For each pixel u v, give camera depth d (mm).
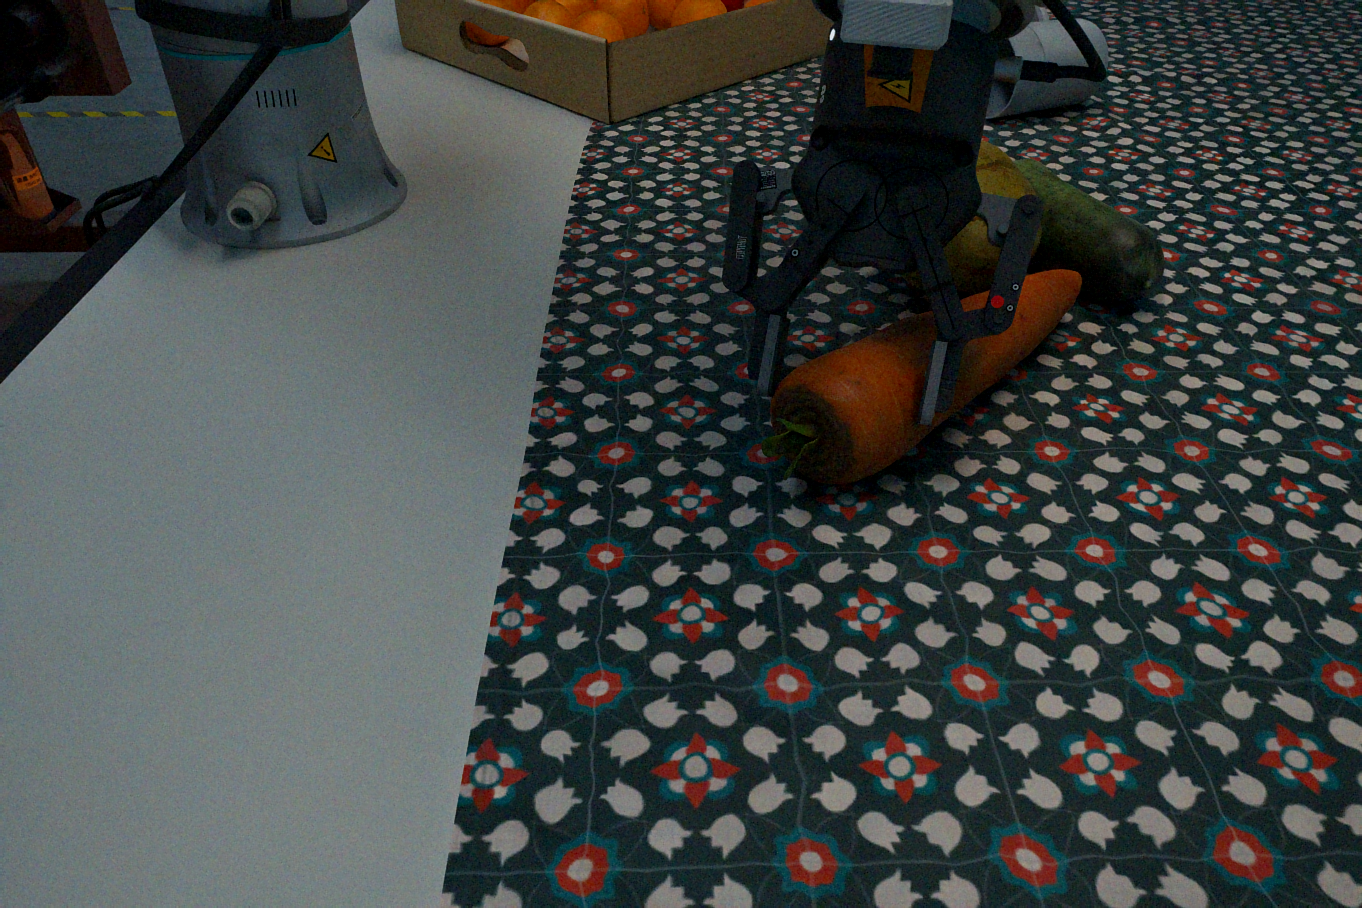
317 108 639
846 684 371
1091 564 422
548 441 490
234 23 586
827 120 422
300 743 350
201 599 406
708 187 740
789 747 348
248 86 605
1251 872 311
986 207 426
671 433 495
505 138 822
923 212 419
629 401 518
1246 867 313
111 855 316
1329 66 985
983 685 370
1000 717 359
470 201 721
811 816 327
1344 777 339
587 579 414
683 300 603
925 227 421
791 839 321
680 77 874
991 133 831
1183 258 649
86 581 414
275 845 319
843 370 433
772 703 364
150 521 444
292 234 659
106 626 394
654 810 329
